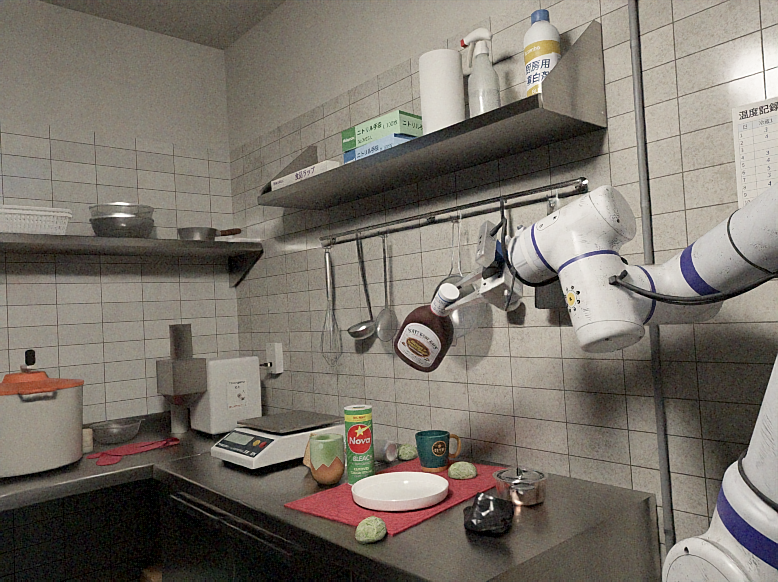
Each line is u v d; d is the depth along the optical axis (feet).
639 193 4.151
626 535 3.826
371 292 6.355
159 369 6.939
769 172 3.562
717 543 2.120
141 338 7.755
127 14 7.631
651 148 4.084
